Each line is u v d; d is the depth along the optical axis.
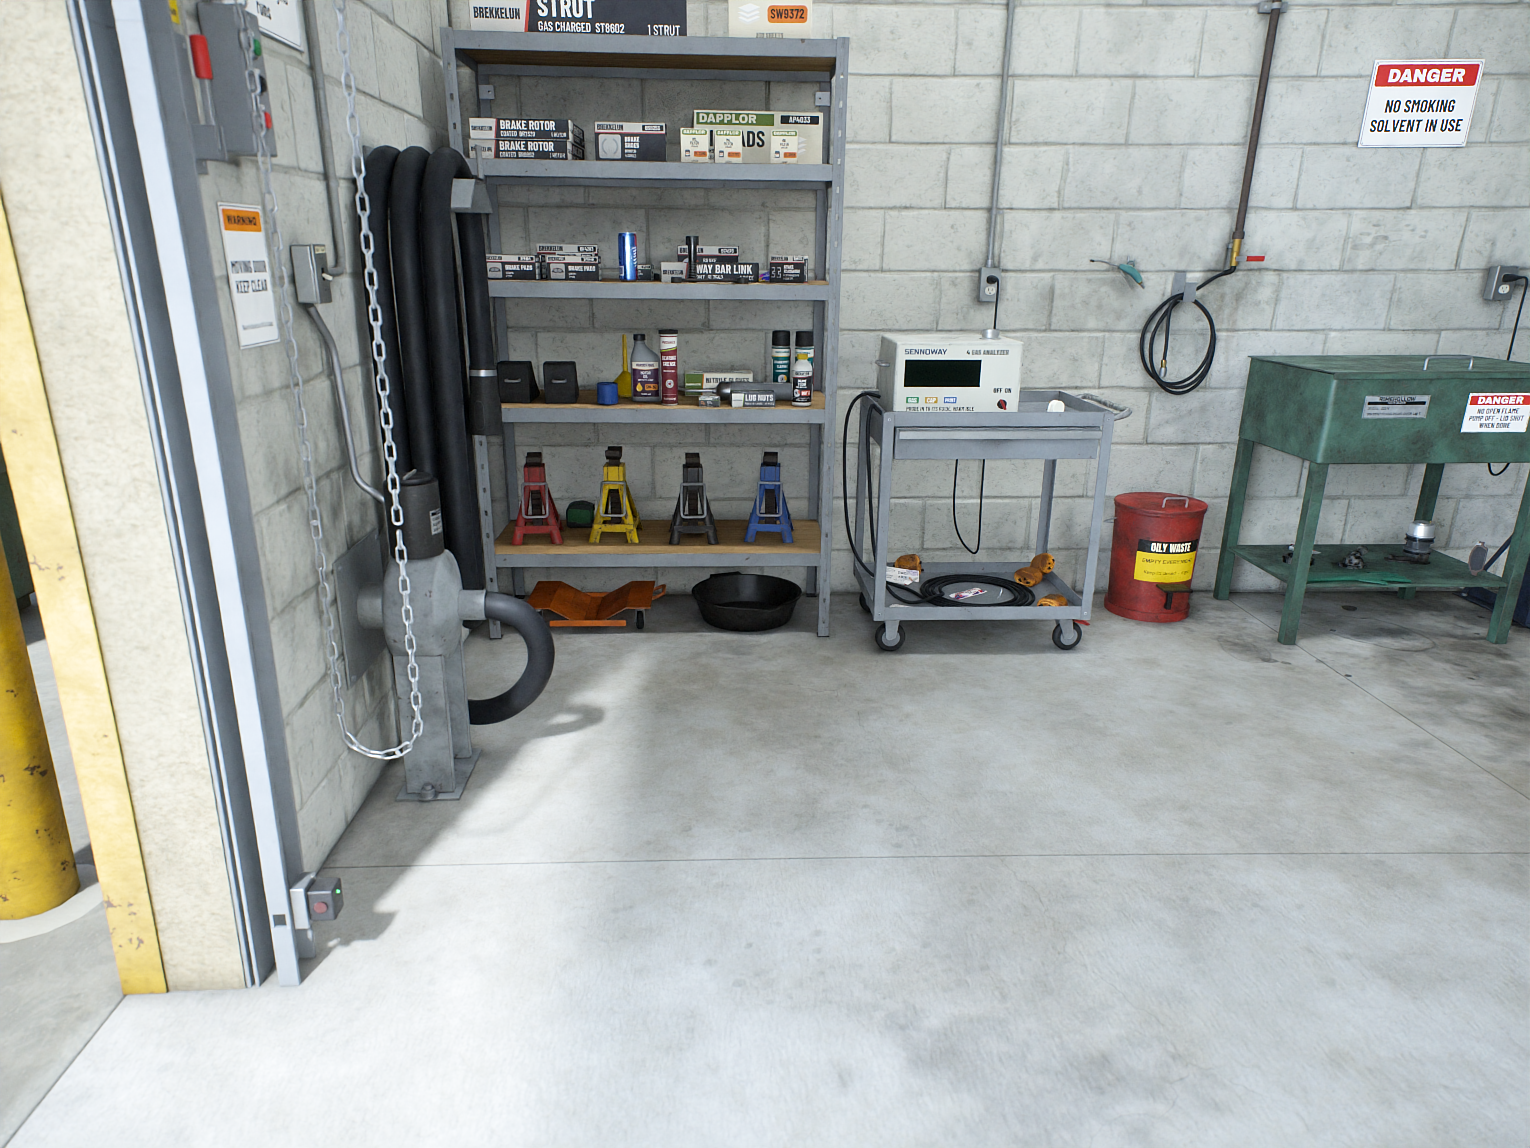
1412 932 2.024
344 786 2.311
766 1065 1.668
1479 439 3.277
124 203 1.434
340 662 2.294
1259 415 3.618
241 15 1.532
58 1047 1.709
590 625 3.500
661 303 3.587
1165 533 3.579
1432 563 3.672
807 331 3.528
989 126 3.455
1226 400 3.781
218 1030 1.741
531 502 3.518
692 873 2.172
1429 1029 1.776
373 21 2.563
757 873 2.175
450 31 2.892
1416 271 3.671
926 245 3.566
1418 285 3.683
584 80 3.360
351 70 2.400
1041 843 2.298
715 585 3.800
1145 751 2.728
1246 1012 1.803
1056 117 3.457
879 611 3.284
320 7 2.219
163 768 1.696
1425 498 3.836
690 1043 1.712
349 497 2.349
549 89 3.364
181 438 1.573
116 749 1.677
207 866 1.756
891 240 3.555
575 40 2.913
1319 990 1.861
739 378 3.536
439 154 2.421
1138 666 3.288
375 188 2.365
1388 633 3.600
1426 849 2.304
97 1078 1.646
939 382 3.205
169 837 1.736
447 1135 1.538
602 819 2.374
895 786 2.533
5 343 1.476
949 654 3.367
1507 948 1.986
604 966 1.892
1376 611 3.819
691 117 3.407
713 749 2.710
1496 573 4.042
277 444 1.968
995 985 1.855
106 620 1.613
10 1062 1.680
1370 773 2.633
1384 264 3.656
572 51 2.922
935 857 2.239
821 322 3.626
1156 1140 1.544
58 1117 1.576
